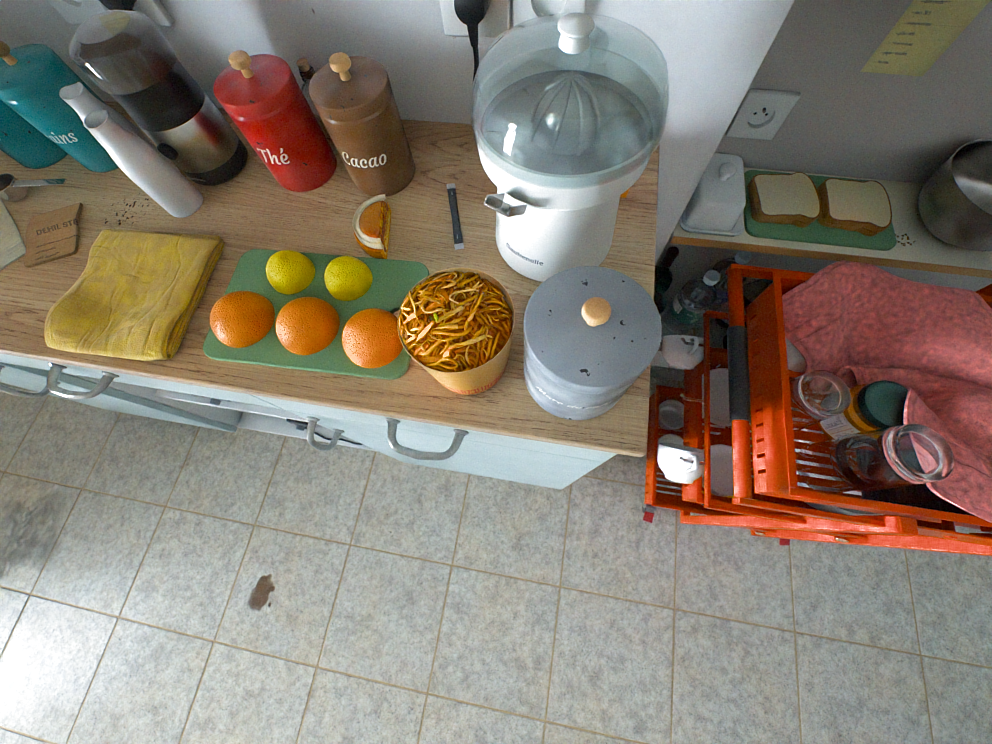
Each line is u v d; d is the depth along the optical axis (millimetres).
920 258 679
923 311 569
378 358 434
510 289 482
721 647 1086
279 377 458
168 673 1133
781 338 569
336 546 1232
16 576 1249
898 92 604
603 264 488
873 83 599
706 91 491
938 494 474
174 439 1383
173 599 1202
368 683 1100
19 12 538
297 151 501
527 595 1156
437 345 340
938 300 569
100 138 445
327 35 505
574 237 403
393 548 1221
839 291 590
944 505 558
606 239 439
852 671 1049
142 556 1251
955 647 1054
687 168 598
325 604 1176
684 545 1180
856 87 609
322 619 1163
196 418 1126
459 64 512
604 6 428
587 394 329
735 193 671
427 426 530
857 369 602
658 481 1140
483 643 1120
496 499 1256
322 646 1139
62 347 474
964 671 1034
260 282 496
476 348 347
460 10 424
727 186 678
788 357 632
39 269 535
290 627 1159
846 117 652
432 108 577
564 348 319
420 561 1204
